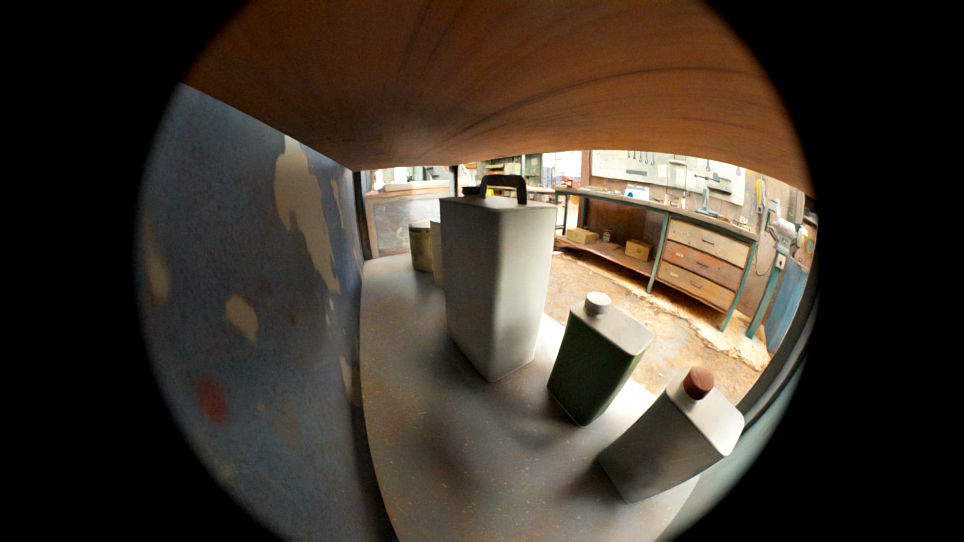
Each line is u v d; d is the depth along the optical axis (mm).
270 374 103
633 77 64
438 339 432
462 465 184
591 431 210
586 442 195
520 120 196
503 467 179
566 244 3034
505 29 52
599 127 175
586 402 216
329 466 110
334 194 505
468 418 258
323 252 363
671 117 90
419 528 87
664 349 917
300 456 80
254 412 61
